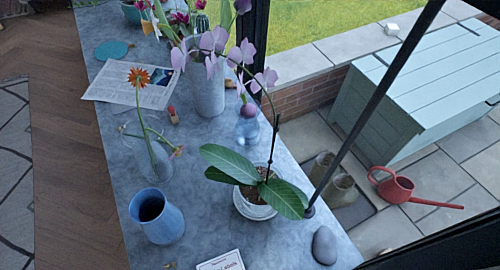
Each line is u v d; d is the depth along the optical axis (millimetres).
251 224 641
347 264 593
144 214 572
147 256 594
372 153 1665
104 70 951
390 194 1524
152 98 875
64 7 2815
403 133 1387
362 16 2999
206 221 643
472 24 1769
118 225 1484
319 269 586
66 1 2749
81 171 1677
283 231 633
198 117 836
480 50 1600
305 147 1822
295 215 495
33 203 1546
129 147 764
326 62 1649
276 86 1520
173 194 682
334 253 587
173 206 565
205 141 782
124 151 756
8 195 1568
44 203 1549
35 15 2713
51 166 1693
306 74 1579
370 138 1630
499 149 1845
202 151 568
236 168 576
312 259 597
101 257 1385
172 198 676
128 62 980
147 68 962
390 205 1593
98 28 1110
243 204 666
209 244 612
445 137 1898
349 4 3159
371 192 1635
